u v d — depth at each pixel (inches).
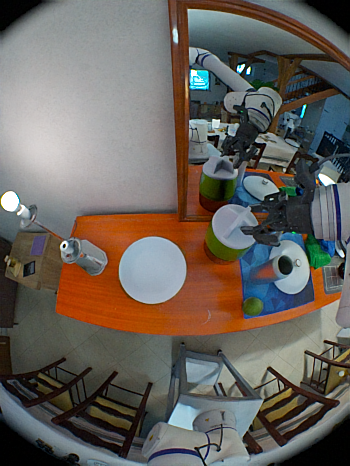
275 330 42.55
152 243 19.15
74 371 35.63
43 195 19.56
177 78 6.80
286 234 20.17
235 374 23.00
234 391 31.61
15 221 28.46
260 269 14.97
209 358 34.78
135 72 6.97
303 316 42.76
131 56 5.73
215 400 12.78
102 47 4.60
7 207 7.88
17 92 4.91
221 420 8.90
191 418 10.90
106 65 6.03
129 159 15.03
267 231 11.00
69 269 19.27
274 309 15.19
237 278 17.91
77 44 3.73
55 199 20.87
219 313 15.98
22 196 19.04
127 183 18.56
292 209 8.29
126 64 6.27
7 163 11.77
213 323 15.44
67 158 13.83
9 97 4.81
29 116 7.73
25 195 18.91
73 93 7.46
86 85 7.16
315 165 5.35
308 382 24.41
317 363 28.53
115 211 24.74
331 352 28.64
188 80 7.04
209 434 6.08
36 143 10.85
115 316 16.21
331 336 33.31
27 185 16.73
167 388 34.80
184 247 20.40
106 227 22.49
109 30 3.46
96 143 12.70
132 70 6.78
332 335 33.37
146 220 22.71
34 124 8.75
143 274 18.44
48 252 31.84
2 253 42.51
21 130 8.66
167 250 19.02
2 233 39.32
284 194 10.67
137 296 15.81
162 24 3.59
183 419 10.85
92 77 6.67
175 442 4.42
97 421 11.34
